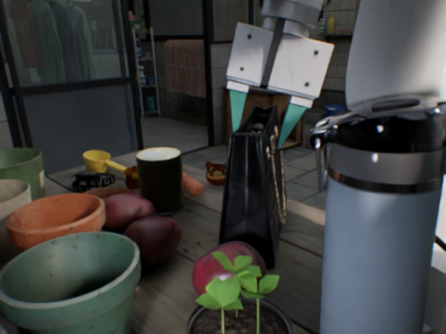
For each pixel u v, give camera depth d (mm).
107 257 435
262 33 530
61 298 432
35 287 408
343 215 291
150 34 5440
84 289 442
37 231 463
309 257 565
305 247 590
